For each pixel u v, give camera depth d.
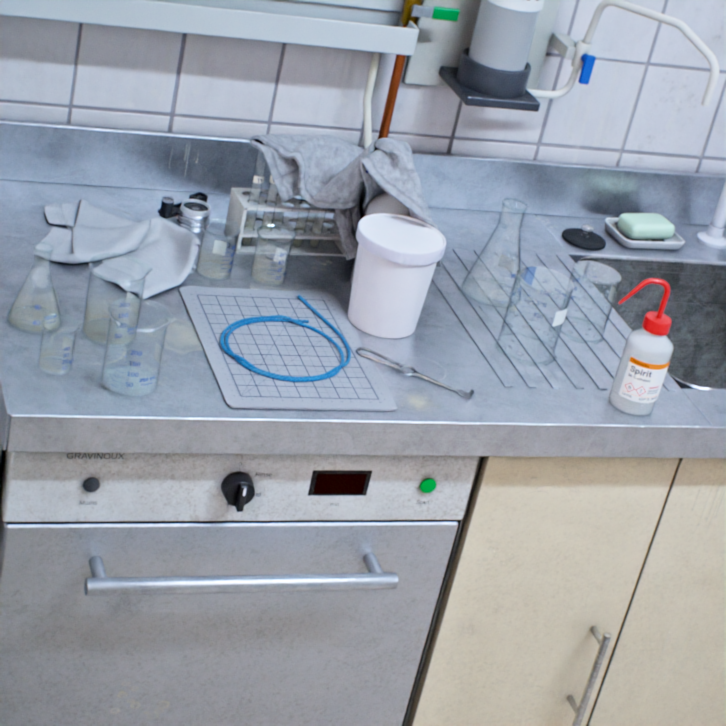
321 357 2.144
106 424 1.922
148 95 2.433
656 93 2.682
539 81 2.609
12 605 2.055
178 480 2.030
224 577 2.063
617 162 2.731
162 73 2.422
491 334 2.309
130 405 1.956
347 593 2.204
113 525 2.039
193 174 2.504
